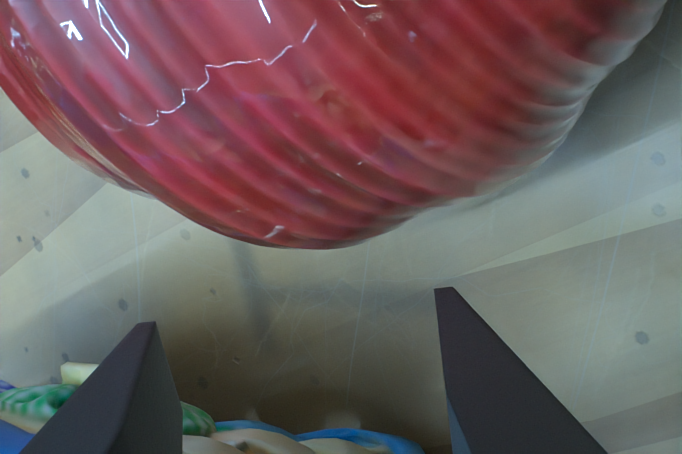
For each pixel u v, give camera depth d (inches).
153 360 3.59
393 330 10.75
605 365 9.65
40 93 6.69
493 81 6.15
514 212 9.87
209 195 6.53
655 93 9.01
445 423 10.62
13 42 6.15
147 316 12.43
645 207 9.22
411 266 10.52
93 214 12.60
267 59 5.67
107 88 6.00
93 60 5.92
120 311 12.64
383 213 7.01
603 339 9.62
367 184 6.49
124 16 5.76
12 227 13.38
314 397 11.39
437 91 5.98
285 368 11.52
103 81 5.98
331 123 5.95
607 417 9.72
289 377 11.51
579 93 6.97
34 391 8.79
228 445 8.35
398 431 10.92
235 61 5.73
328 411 11.32
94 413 3.22
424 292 10.49
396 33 5.69
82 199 12.66
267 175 6.42
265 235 6.96
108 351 12.85
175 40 5.76
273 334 11.52
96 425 3.16
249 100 5.91
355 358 11.03
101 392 3.32
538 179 9.69
